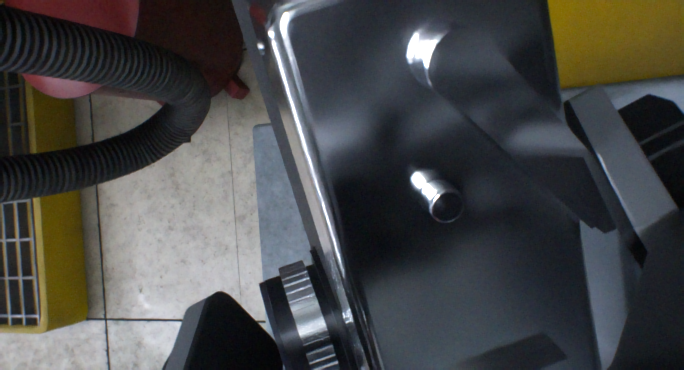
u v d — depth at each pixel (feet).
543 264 0.341
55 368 5.930
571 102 0.349
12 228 5.557
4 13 2.739
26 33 2.805
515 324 0.350
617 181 0.284
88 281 5.754
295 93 0.289
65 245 5.569
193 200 5.309
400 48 0.291
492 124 0.296
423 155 0.309
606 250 0.969
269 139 1.740
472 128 0.309
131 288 5.575
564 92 1.454
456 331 0.344
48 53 2.917
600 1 2.176
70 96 4.010
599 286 0.974
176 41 4.226
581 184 0.314
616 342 0.967
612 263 0.966
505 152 0.316
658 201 0.262
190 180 5.315
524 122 0.299
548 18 0.301
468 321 0.343
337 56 0.287
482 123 0.295
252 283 5.119
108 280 5.668
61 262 5.520
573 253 0.342
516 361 0.355
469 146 0.312
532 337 0.354
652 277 0.233
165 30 4.104
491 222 0.327
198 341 0.404
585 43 2.197
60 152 4.235
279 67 0.287
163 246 5.435
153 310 5.492
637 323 0.223
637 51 2.137
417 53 0.293
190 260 5.336
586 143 0.316
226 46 4.721
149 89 3.610
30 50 2.836
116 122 5.589
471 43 0.282
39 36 2.862
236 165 5.146
